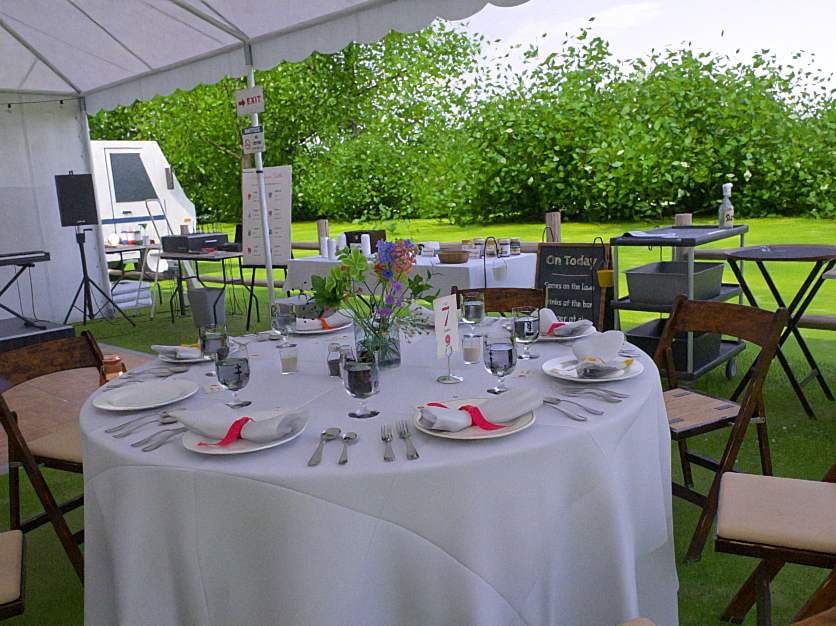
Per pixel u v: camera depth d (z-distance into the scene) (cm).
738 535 156.3
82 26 582.4
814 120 1878.4
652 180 1523.7
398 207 2821.5
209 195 3756.6
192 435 144.7
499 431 136.4
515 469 132.0
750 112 1549.7
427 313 255.4
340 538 125.4
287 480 126.9
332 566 125.0
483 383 176.6
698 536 228.7
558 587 144.5
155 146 1124.5
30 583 241.7
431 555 129.2
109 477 149.4
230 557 133.3
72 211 692.8
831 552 148.9
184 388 182.6
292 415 146.0
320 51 503.5
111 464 146.6
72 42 621.8
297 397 174.3
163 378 201.2
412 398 167.7
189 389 180.4
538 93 1809.3
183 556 135.2
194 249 704.8
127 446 146.4
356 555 126.1
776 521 158.9
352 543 125.8
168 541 136.7
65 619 219.3
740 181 1791.8
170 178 1129.2
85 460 158.6
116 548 140.3
